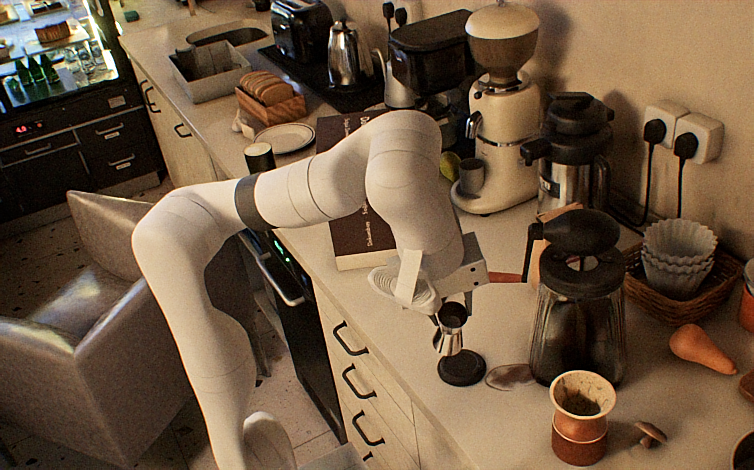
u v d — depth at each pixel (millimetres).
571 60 1721
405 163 661
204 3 3594
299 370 2529
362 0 2597
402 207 679
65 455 2506
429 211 698
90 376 1849
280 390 2634
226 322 921
